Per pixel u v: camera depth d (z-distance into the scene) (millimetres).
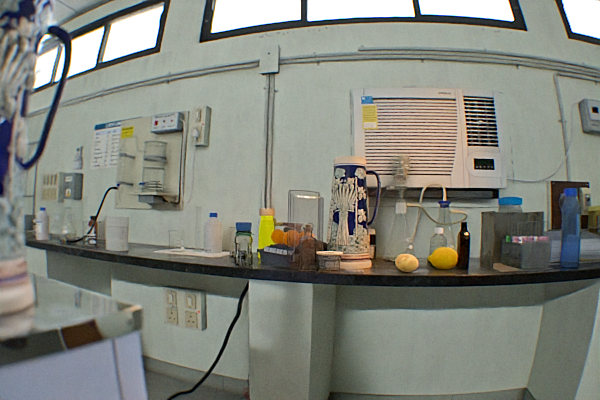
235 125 1725
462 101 1335
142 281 1825
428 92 1376
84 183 1992
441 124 1357
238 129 1719
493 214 1037
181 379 1723
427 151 1368
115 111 1955
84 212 1978
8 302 233
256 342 1107
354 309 1525
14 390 180
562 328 1043
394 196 1432
